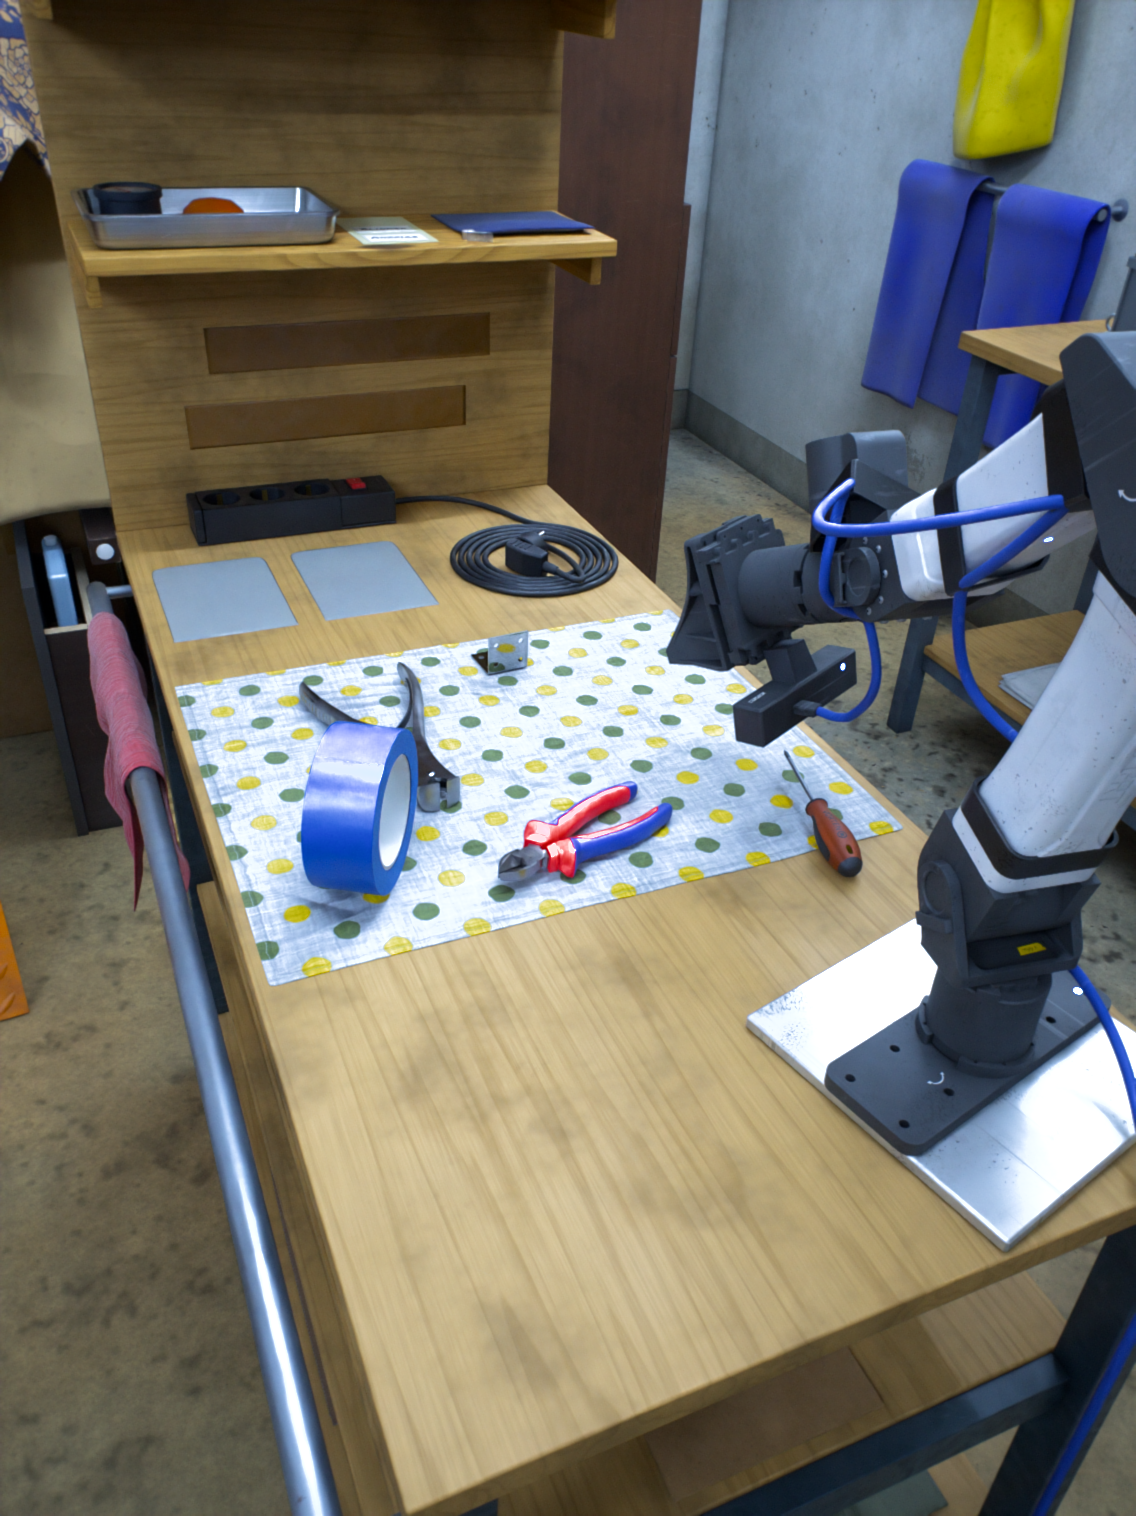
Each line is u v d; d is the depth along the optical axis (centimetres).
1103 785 58.6
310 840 78.6
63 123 112.7
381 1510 96.6
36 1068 177.5
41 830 223.8
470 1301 60.1
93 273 105.1
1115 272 253.5
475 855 89.3
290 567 129.1
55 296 186.5
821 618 82.3
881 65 306.5
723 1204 65.4
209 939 164.1
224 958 147.1
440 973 79.0
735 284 385.2
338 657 113.3
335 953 80.0
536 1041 74.5
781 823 94.4
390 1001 76.8
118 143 115.2
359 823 77.9
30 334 188.3
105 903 207.9
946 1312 86.9
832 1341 60.3
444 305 135.5
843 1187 66.7
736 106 367.2
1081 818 60.6
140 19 111.0
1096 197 254.6
